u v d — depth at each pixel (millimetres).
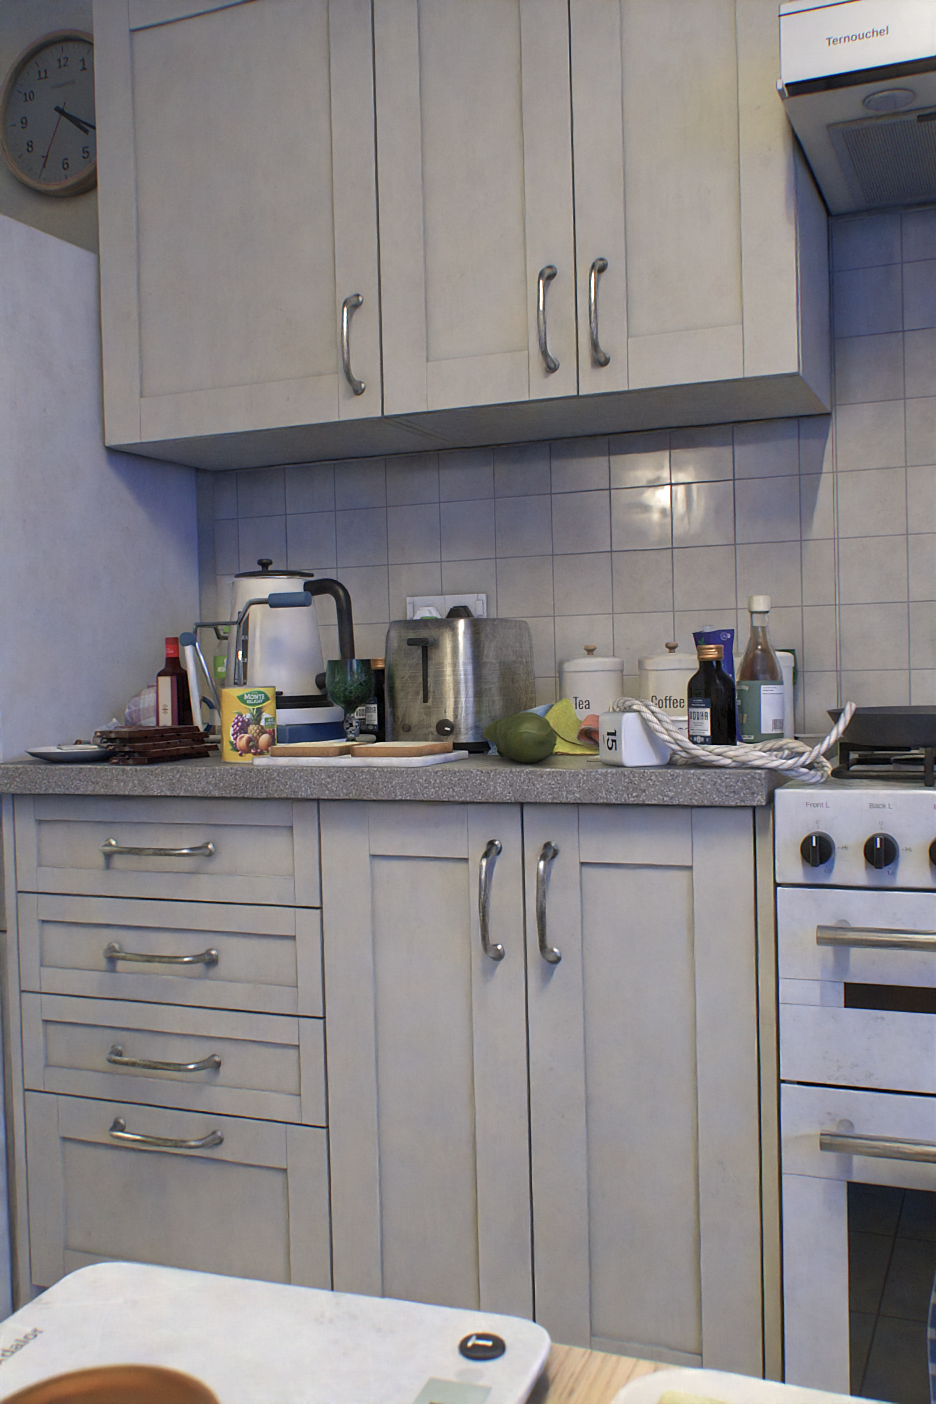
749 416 2015
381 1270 1704
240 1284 568
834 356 2000
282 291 2014
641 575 2126
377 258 1943
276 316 2019
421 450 2255
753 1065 1508
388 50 1924
